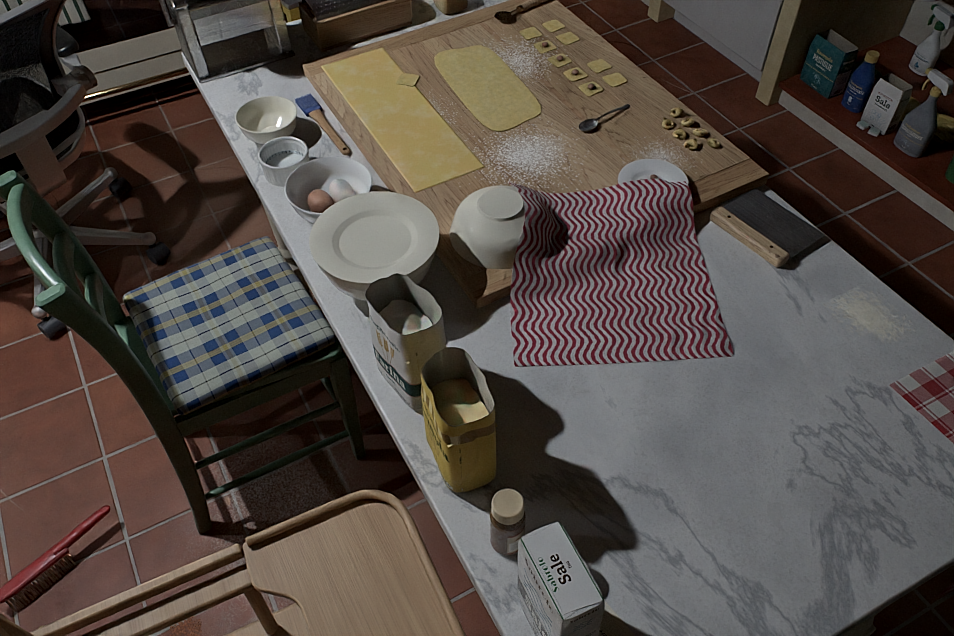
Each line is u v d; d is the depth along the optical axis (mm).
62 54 2200
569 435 1123
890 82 2683
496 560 1010
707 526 1033
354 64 1681
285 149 1511
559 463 1095
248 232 2643
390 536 1133
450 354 1020
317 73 1665
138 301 1799
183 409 1626
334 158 1434
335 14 1724
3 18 1777
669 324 1243
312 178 1441
